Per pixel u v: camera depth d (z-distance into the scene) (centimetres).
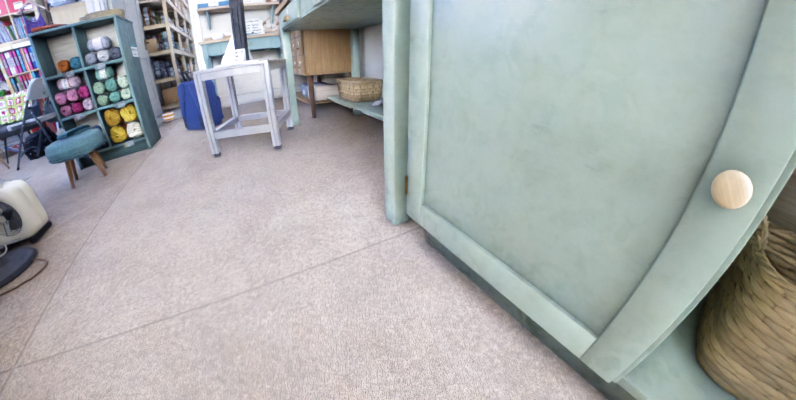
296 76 306.4
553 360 41.1
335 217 80.7
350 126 171.7
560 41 23.9
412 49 44.1
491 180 39.4
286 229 74.9
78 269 51.7
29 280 44.0
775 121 10.1
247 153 131.4
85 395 26.8
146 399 30.0
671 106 17.0
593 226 27.1
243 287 55.1
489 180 39.8
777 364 15.4
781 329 15.2
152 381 32.9
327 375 39.7
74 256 55.9
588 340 29.5
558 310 33.2
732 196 12.6
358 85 146.4
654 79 17.5
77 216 75.5
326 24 134.4
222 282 55.7
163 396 31.3
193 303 49.4
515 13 26.9
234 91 148.1
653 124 18.9
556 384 37.1
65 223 70.6
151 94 265.1
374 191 95.1
